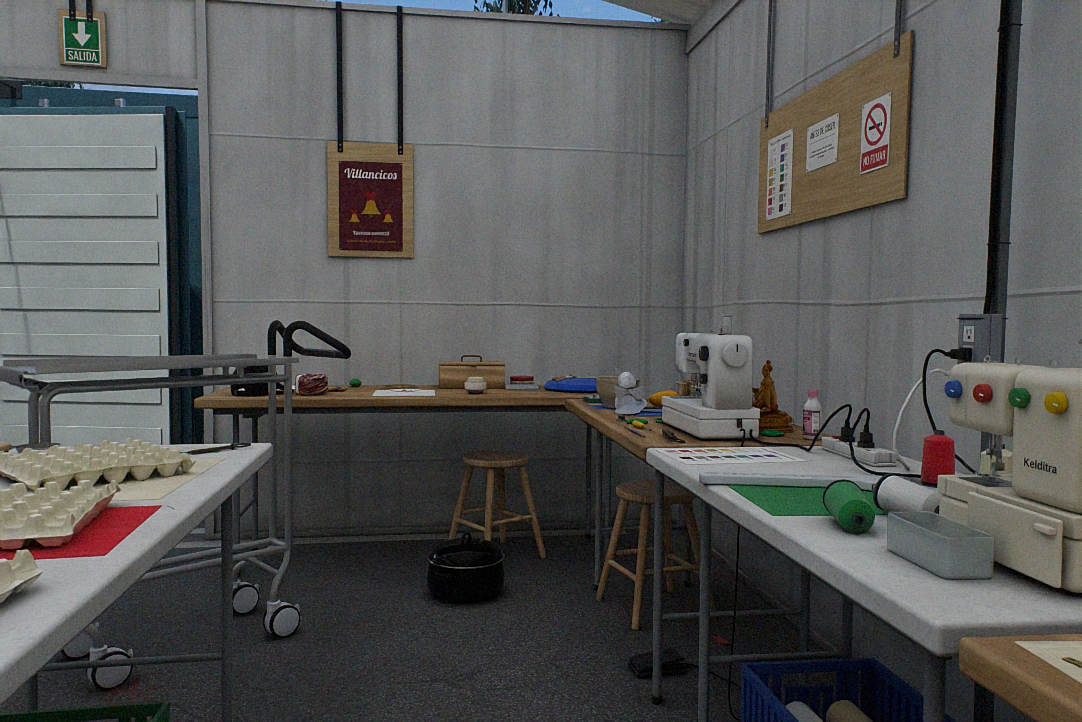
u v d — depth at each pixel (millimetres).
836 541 1236
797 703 1954
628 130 4118
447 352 4050
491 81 4013
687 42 4107
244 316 3909
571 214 4099
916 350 2202
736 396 2212
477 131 4017
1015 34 1745
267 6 3850
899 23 2265
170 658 1994
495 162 4038
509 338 4095
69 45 3728
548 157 4069
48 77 3721
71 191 4997
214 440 3921
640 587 2848
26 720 1743
